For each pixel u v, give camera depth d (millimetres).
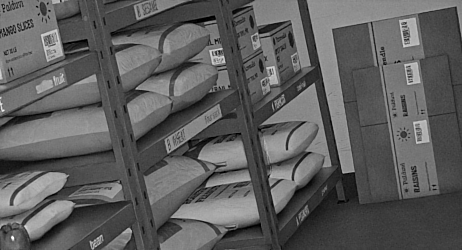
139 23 4093
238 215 4232
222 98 3843
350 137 4869
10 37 2788
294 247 4476
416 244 4181
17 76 2792
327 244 4420
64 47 4170
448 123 4723
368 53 4826
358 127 4856
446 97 4720
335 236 4499
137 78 3369
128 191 3165
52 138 3340
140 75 3387
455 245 4072
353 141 4866
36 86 2761
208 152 4677
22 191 2883
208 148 4694
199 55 4166
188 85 3688
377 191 4832
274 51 4512
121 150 3109
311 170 4703
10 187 2903
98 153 3348
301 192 4629
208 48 4151
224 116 4133
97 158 3274
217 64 4155
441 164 4740
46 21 2955
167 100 3532
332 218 4755
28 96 2721
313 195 4563
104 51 3122
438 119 4735
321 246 4412
